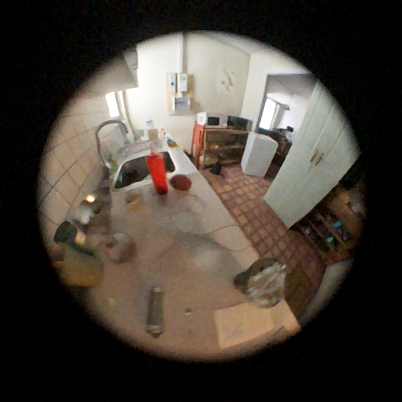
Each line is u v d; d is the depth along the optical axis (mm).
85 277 116
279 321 115
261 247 1092
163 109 1310
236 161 2528
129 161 635
